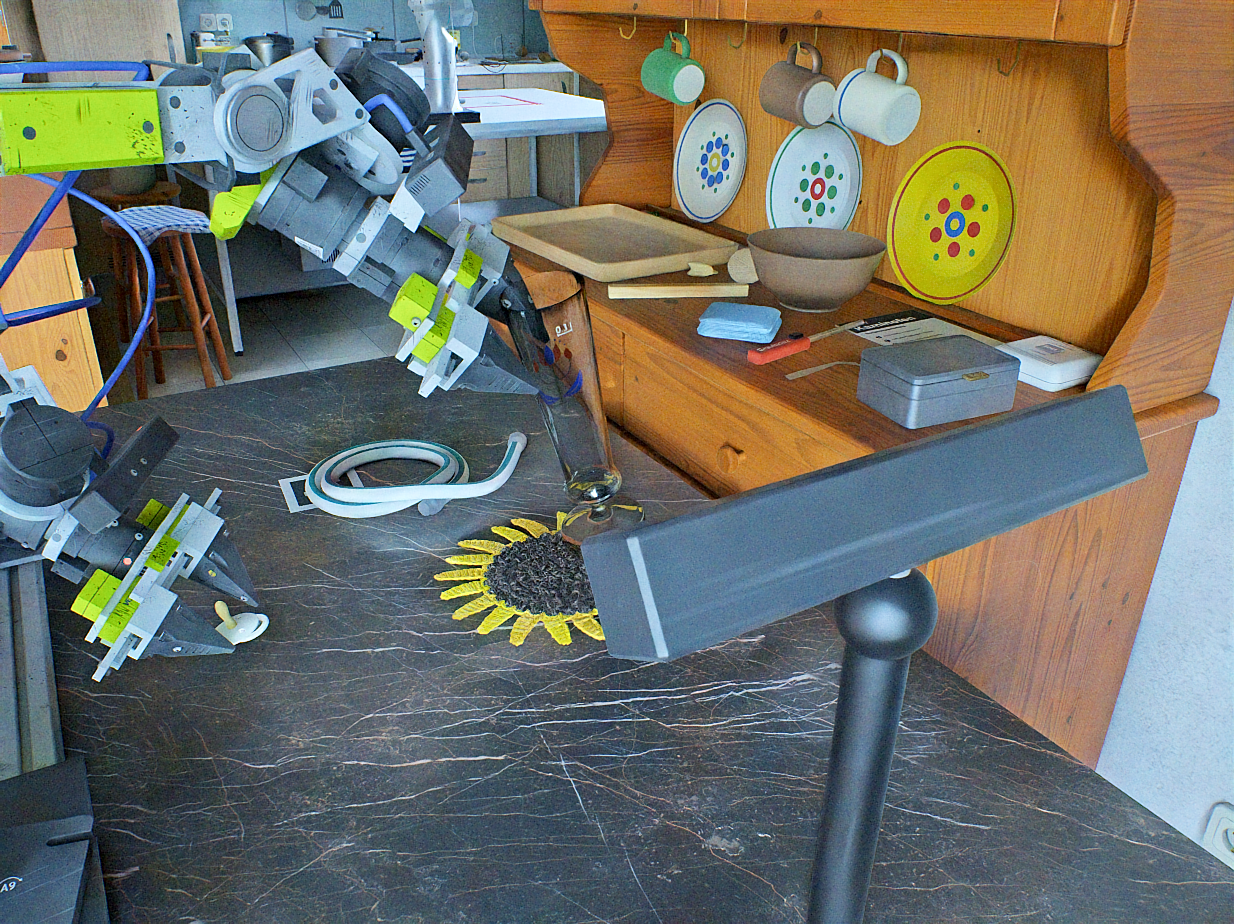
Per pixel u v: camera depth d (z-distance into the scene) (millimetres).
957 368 1033
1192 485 1211
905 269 1459
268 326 4036
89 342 2009
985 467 248
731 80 1790
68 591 962
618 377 1458
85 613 726
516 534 1069
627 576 204
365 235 644
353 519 1101
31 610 862
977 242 1359
